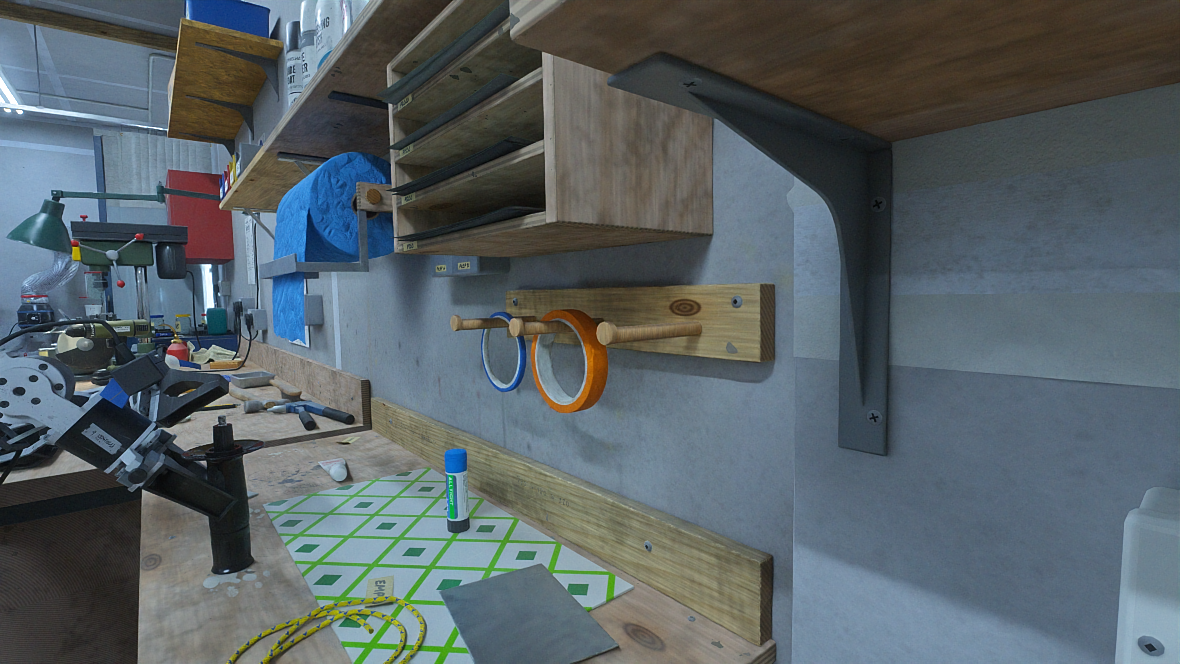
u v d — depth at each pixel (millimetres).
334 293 1368
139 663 412
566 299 581
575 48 158
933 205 256
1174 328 197
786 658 424
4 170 4223
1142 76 185
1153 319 201
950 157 250
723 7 137
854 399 288
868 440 284
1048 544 231
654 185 406
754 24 146
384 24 535
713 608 452
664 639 432
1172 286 197
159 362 520
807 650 322
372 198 770
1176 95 193
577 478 612
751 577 421
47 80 3638
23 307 4189
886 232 271
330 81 673
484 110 411
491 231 414
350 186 783
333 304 1381
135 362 466
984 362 245
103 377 1806
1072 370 221
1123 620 180
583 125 360
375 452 973
